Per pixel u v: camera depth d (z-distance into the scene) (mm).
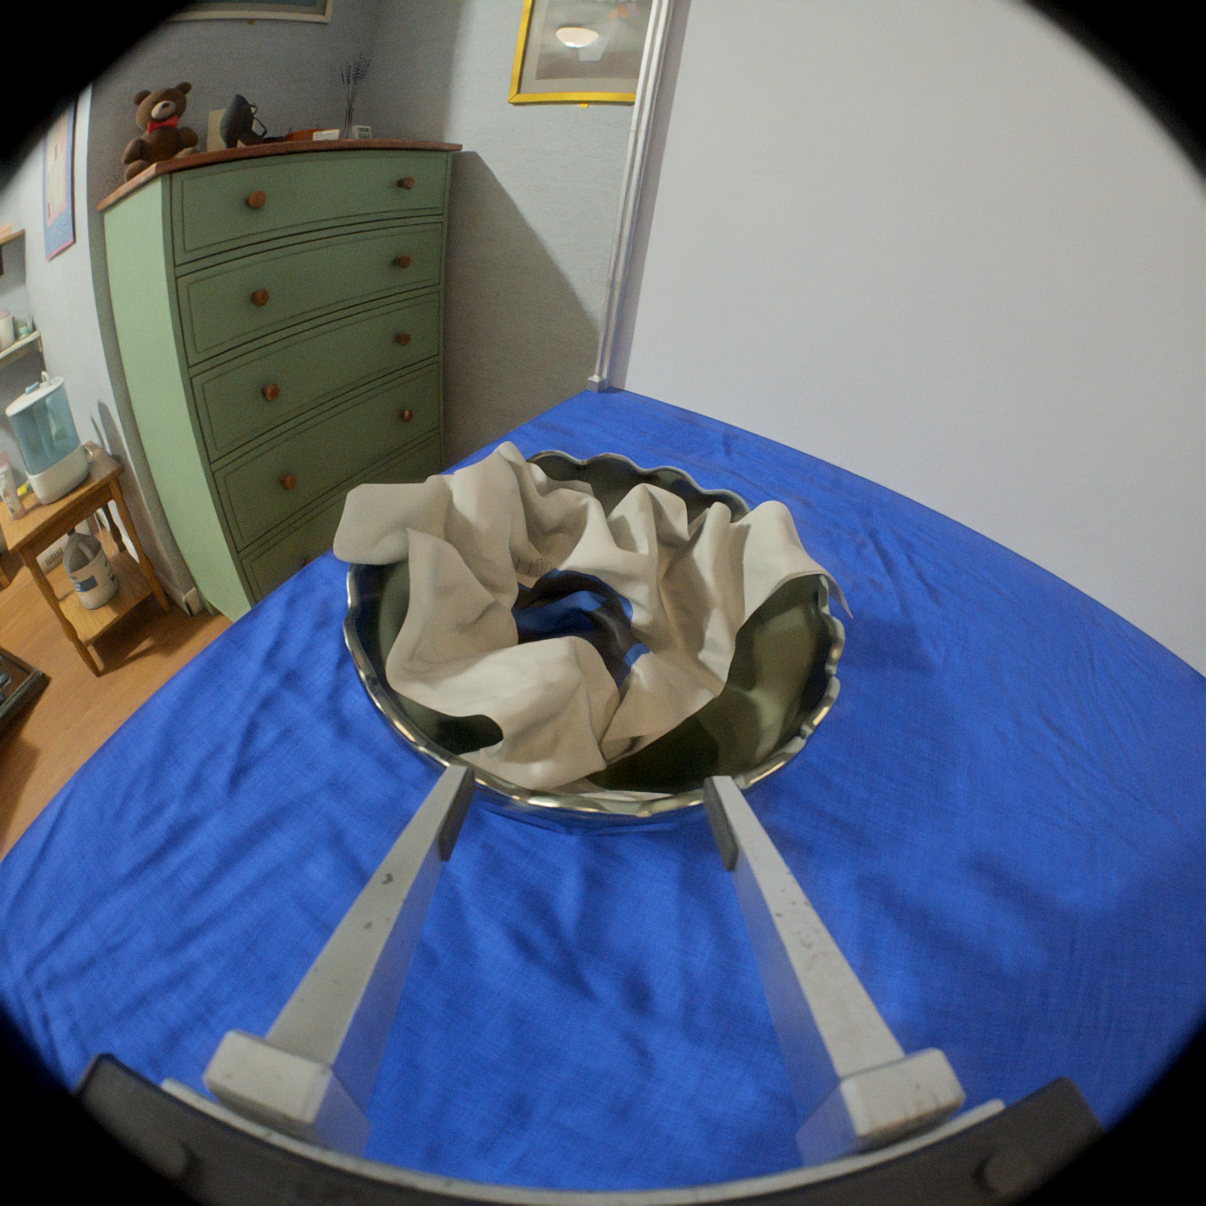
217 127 577
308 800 233
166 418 770
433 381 1340
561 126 862
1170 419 335
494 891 219
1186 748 323
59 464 757
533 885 224
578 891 225
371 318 1028
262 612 319
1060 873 234
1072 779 294
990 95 250
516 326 1245
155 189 426
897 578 451
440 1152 120
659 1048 171
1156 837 245
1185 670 432
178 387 684
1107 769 301
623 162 880
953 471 538
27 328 943
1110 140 196
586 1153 130
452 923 204
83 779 194
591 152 886
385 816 237
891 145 351
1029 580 502
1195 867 214
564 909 218
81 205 463
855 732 315
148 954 144
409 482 1440
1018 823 266
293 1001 51
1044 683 372
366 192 807
